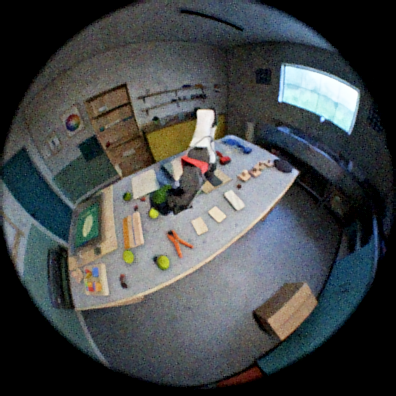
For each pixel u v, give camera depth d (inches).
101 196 26.60
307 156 48.84
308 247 38.42
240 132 116.46
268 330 15.50
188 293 35.30
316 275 26.50
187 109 90.78
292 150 57.09
